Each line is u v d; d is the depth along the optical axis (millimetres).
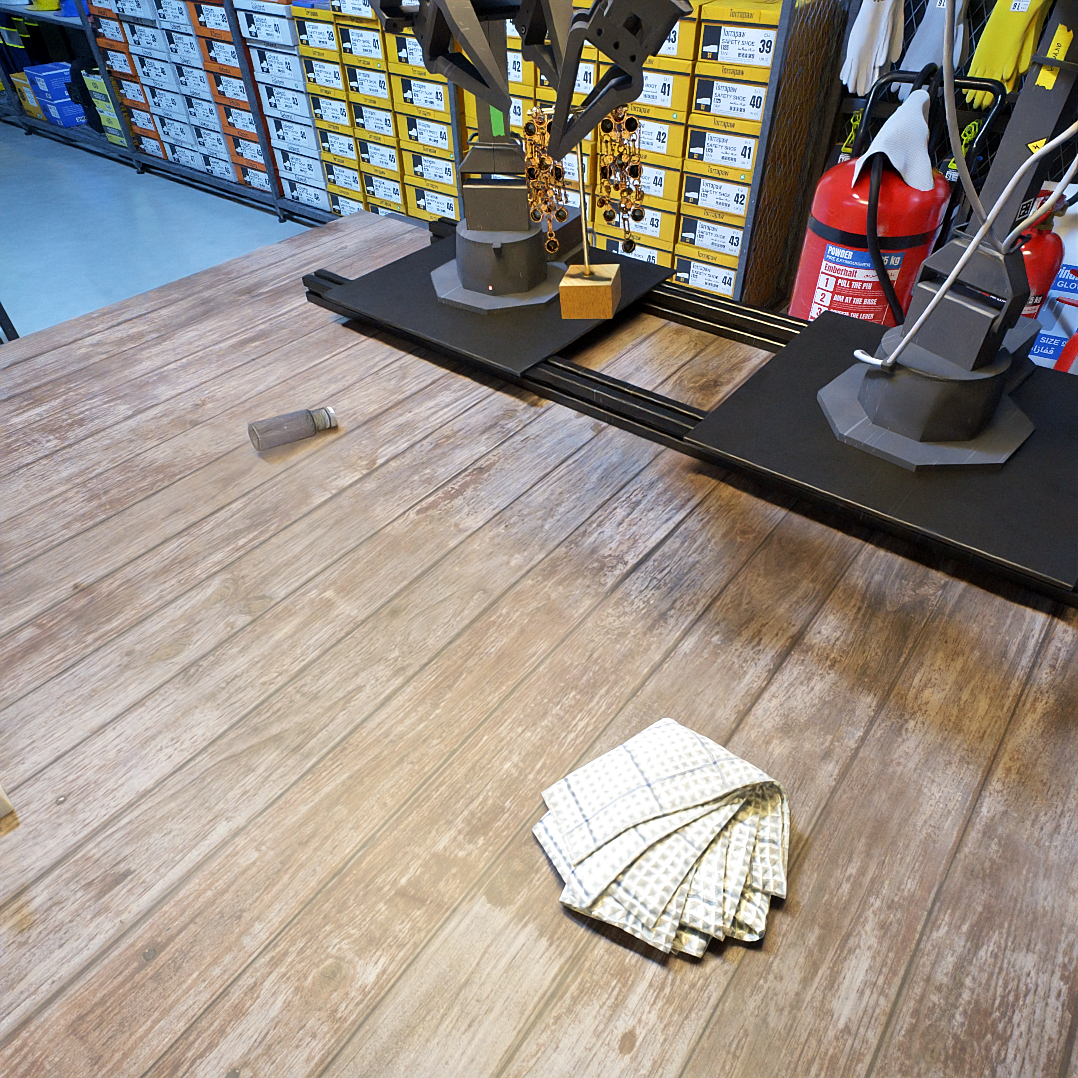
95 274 3177
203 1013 478
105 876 543
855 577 742
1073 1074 449
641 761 554
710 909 489
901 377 790
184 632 708
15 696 659
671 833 516
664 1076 449
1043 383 904
